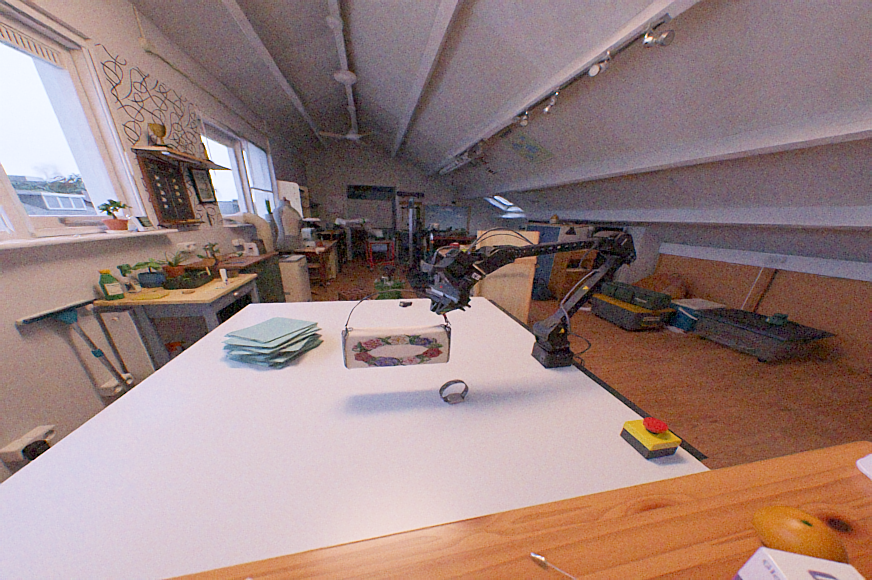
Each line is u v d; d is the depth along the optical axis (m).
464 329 1.208
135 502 0.463
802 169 1.620
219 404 0.701
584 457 0.574
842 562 0.214
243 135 2.888
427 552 0.237
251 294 1.862
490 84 2.198
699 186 2.200
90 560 0.386
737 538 0.254
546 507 0.277
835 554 0.214
